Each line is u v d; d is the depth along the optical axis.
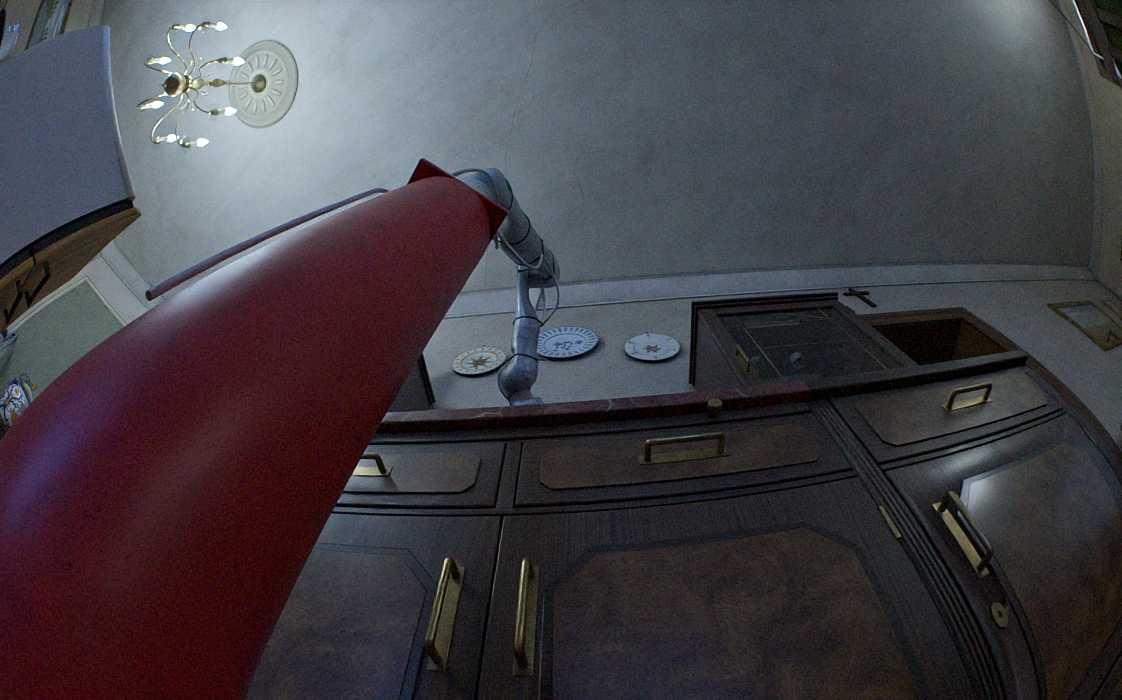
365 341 0.228
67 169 0.480
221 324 0.153
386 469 0.599
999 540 0.328
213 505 0.111
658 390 1.635
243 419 0.137
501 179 0.810
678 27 1.873
